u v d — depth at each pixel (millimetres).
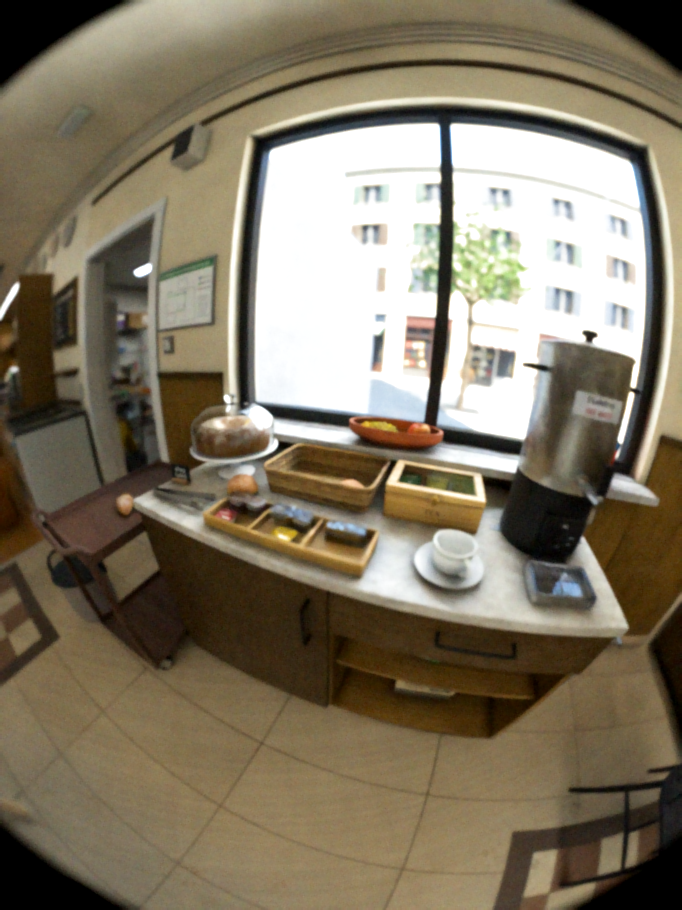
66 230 1263
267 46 358
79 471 1748
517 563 548
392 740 731
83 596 901
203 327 1129
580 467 464
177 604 855
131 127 672
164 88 462
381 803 489
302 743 708
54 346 1752
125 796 308
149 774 436
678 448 614
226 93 621
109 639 931
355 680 898
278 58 450
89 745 426
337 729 775
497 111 472
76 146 574
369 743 722
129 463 2155
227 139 752
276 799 482
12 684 437
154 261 1087
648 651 814
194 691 833
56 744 342
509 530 620
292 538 598
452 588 491
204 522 632
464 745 678
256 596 629
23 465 1260
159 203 960
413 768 615
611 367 383
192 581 730
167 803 355
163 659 846
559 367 459
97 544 665
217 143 770
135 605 1055
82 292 1384
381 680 899
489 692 563
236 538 599
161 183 924
